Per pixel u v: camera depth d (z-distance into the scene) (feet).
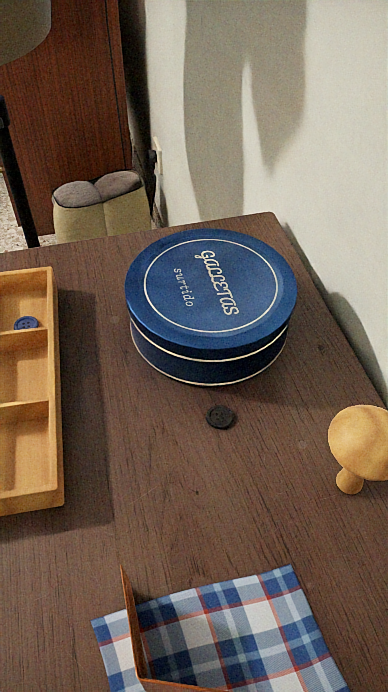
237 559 1.417
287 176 2.292
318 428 1.673
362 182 1.712
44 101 4.993
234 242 1.911
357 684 1.239
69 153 5.438
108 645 1.284
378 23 1.476
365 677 1.248
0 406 1.591
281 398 1.743
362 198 1.731
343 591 1.368
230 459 1.602
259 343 1.643
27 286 2.005
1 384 1.749
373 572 1.399
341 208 1.880
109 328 1.930
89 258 2.169
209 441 1.640
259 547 1.437
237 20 2.520
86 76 4.920
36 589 1.365
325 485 1.552
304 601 1.350
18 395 1.723
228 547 1.437
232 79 2.748
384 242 1.654
